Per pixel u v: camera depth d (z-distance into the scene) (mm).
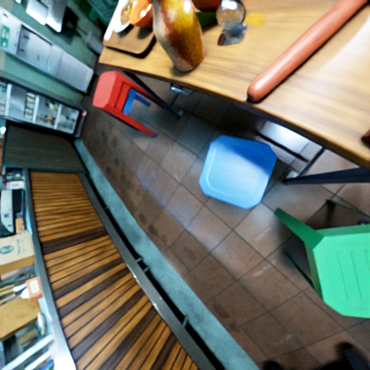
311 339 618
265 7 186
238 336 851
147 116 1374
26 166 1357
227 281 914
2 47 1210
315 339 608
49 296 673
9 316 718
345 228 340
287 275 710
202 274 1027
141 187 1413
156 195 1295
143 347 723
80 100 2459
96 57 2174
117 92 801
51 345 667
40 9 1367
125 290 971
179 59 242
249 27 202
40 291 680
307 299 646
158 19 181
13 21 1148
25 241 828
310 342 619
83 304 750
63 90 2152
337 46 141
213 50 242
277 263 744
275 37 181
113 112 876
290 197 716
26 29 1324
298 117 172
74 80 1944
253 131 828
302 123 170
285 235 727
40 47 1515
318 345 598
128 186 1538
